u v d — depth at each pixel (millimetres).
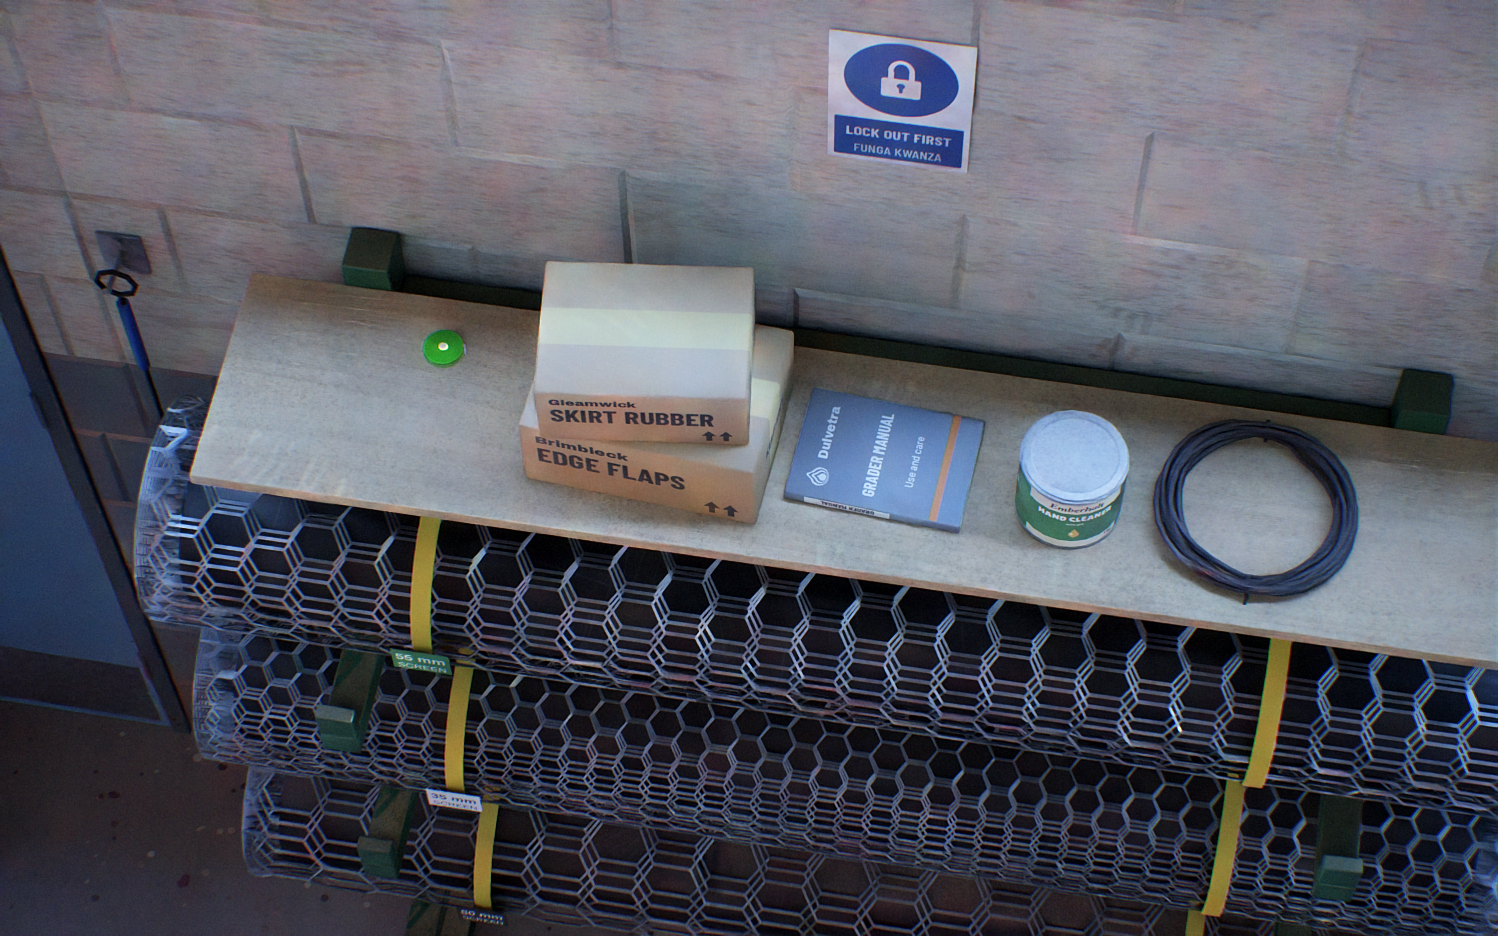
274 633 4089
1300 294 3457
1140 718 3623
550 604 3680
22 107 3565
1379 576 3436
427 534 3648
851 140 3340
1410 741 3584
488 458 3534
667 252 3598
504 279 3714
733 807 4062
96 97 3523
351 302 3650
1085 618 3611
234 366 3605
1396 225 3304
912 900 4351
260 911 4941
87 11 3378
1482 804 3658
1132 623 3606
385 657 4068
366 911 4938
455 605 3702
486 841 4373
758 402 3427
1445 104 3110
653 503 3496
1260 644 3590
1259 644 3590
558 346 3350
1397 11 2999
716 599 3642
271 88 3447
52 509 4472
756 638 3657
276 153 3559
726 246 3566
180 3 3334
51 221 3775
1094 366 3652
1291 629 3403
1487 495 3488
